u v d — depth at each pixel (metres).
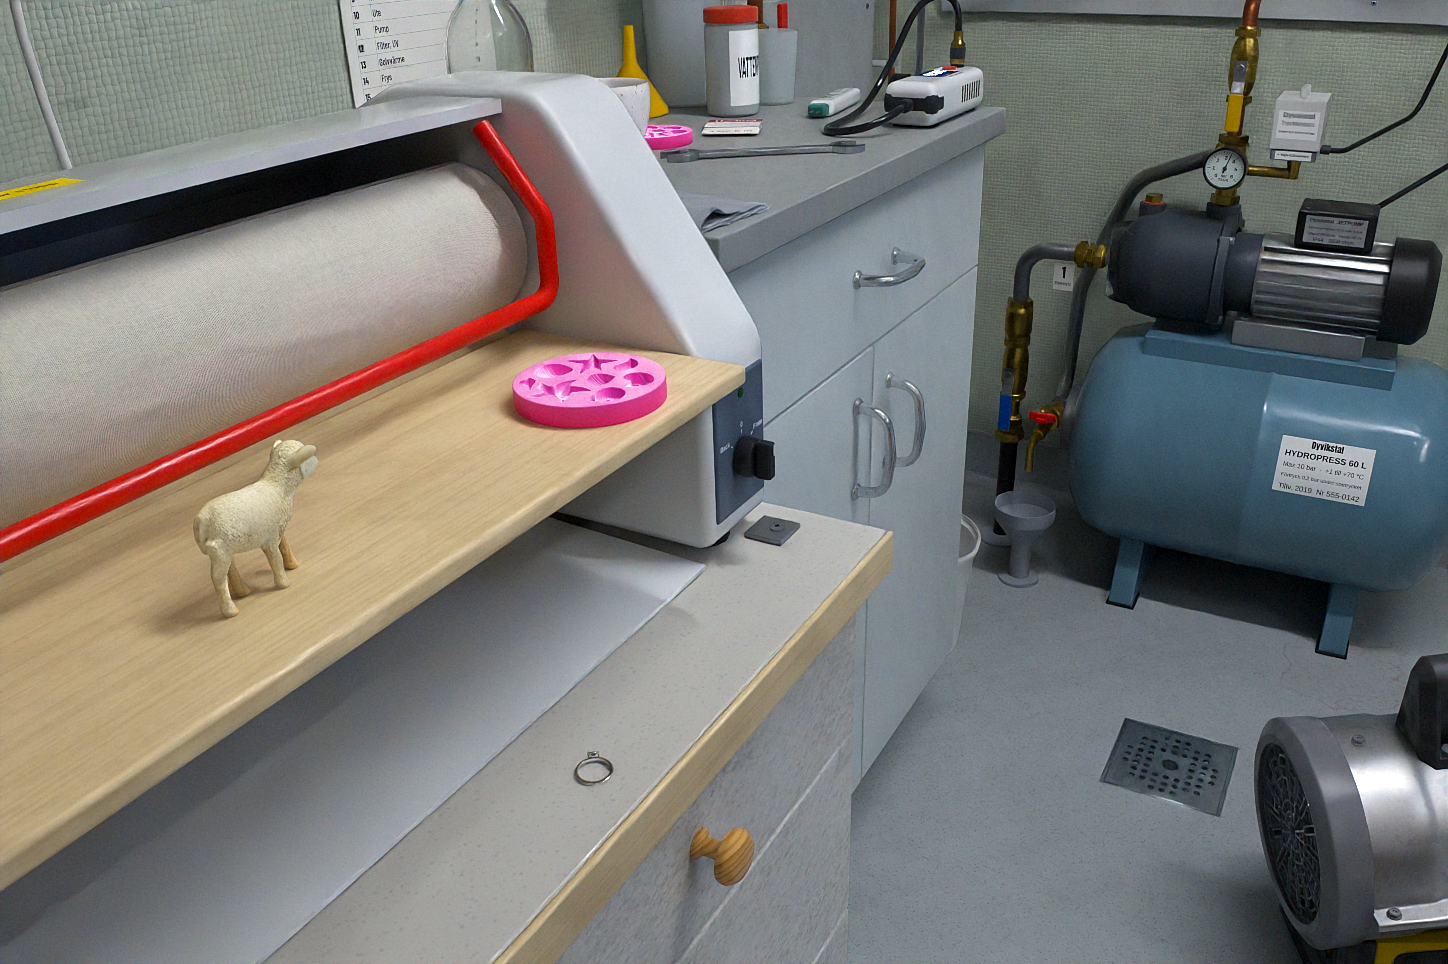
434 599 0.721
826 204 0.972
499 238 0.697
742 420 0.752
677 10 1.514
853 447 1.188
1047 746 1.664
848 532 0.803
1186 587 2.039
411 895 0.511
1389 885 1.086
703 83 1.580
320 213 0.614
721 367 0.678
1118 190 2.093
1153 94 1.998
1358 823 1.090
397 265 0.630
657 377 0.632
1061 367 2.174
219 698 0.398
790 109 1.379
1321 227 1.691
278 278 0.570
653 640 0.690
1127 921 1.366
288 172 0.737
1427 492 1.645
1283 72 1.882
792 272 0.986
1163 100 1.994
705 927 0.720
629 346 0.717
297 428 0.618
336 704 0.627
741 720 0.638
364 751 0.593
